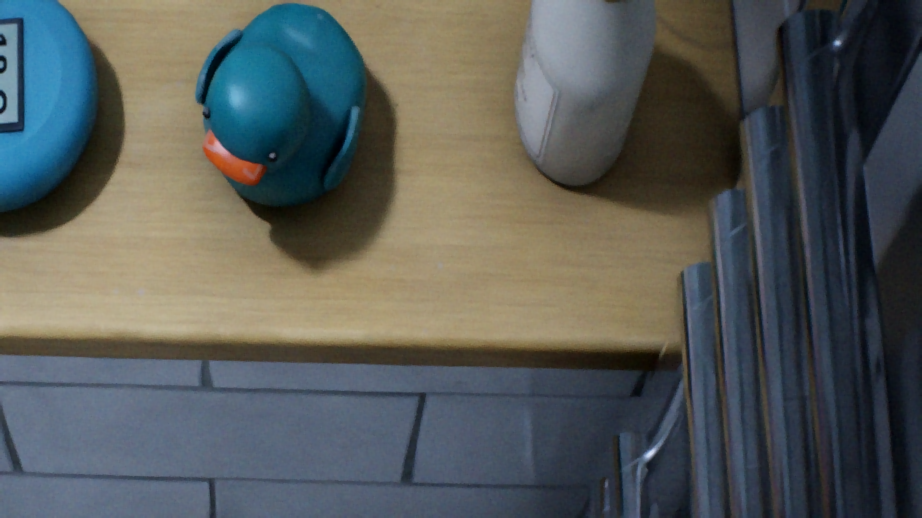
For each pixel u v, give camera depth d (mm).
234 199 776
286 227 771
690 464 587
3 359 795
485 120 787
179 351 766
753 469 528
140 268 766
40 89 760
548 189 775
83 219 774
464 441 857
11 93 758
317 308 759
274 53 717
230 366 793
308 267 765
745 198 522
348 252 767
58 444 876
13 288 764
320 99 748
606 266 763
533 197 774
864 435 433
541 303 758
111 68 798
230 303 760
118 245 770
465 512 939
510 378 794
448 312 758
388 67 796
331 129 747
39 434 867
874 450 432
